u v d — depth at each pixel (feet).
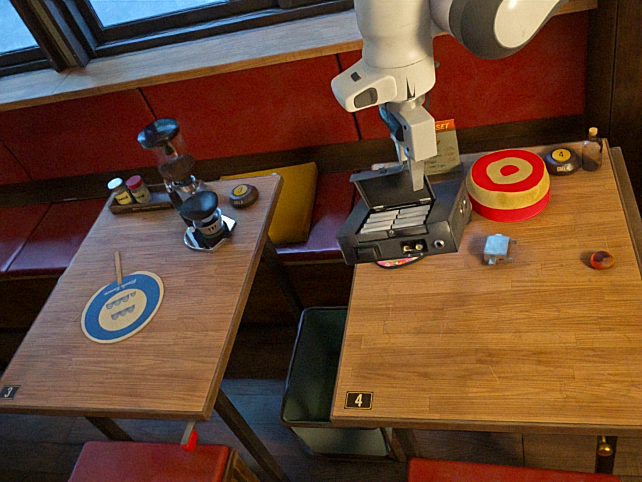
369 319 3.807
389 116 2.602
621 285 3.471
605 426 2.934
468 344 3.476
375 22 2.213
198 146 6.764
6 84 6.660
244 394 6.424
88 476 4.531
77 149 7.141
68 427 6.769
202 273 4.567
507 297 3.633
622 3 5.012
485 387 3.256
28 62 6.684
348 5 5.517
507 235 3.985
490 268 3.827
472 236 4.066
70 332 4.509
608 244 3.704
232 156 6.794
